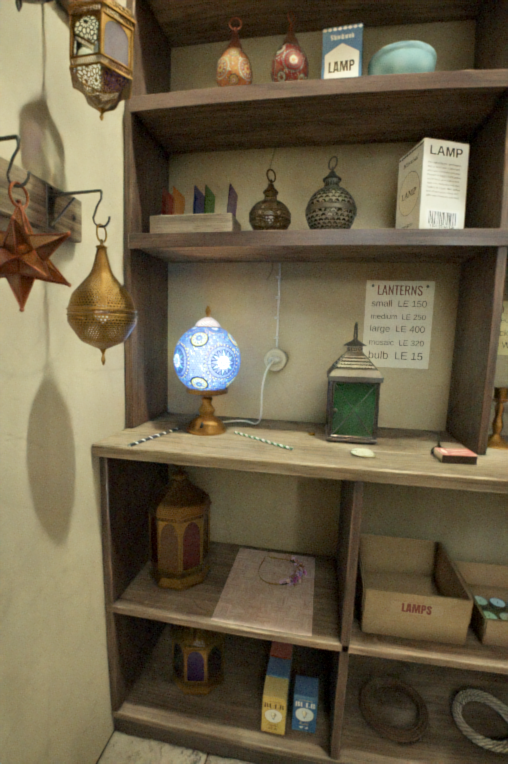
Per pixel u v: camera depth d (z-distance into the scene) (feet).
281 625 2.983
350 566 2.709
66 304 2.511
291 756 3.013
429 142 2.708
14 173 1.921
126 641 3.405
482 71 2.475
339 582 3.323
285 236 2.861
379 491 3.820
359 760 2.940
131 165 3.068
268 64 3.496
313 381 3.803
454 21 3.163
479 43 3.037
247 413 3.971
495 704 3.377
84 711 2.900
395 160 3.406
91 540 2.936
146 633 3.831
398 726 3.227
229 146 3.569
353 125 3.128
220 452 2.759
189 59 3.621
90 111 2.605
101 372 2.967
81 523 2.798
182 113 3.030
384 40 3.288
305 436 3.278
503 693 3.537
